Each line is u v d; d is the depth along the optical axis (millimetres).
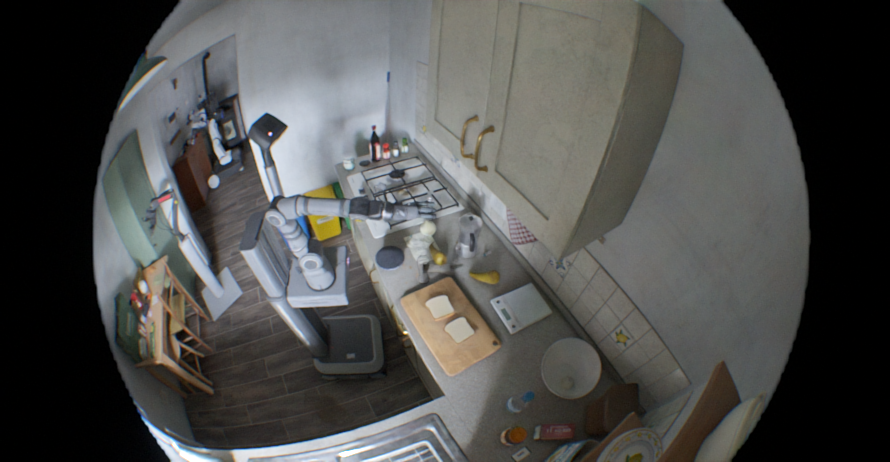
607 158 464
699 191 487
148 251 1134
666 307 668
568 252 661
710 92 339
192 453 275
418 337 1059
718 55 246
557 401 883
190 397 1138
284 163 2107
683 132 475
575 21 362
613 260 850
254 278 2149
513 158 700
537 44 472
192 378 1076
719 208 434
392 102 2215
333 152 2320
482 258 1349
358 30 1645
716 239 462
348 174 1745
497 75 614
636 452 343
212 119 2527
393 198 1594
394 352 1880
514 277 1283
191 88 2418
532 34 468
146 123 846
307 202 813
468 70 716
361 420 1495
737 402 155
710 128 388
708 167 436
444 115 928
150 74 268
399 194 1620
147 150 1003
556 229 634
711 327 494
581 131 474
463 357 995
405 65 1758
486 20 548
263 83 1521
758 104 191
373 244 1363
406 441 767
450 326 1070
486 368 985
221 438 1020
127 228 845
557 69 464
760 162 259
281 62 1494
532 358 1015
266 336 1797
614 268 854
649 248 699
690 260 561
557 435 726
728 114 313
